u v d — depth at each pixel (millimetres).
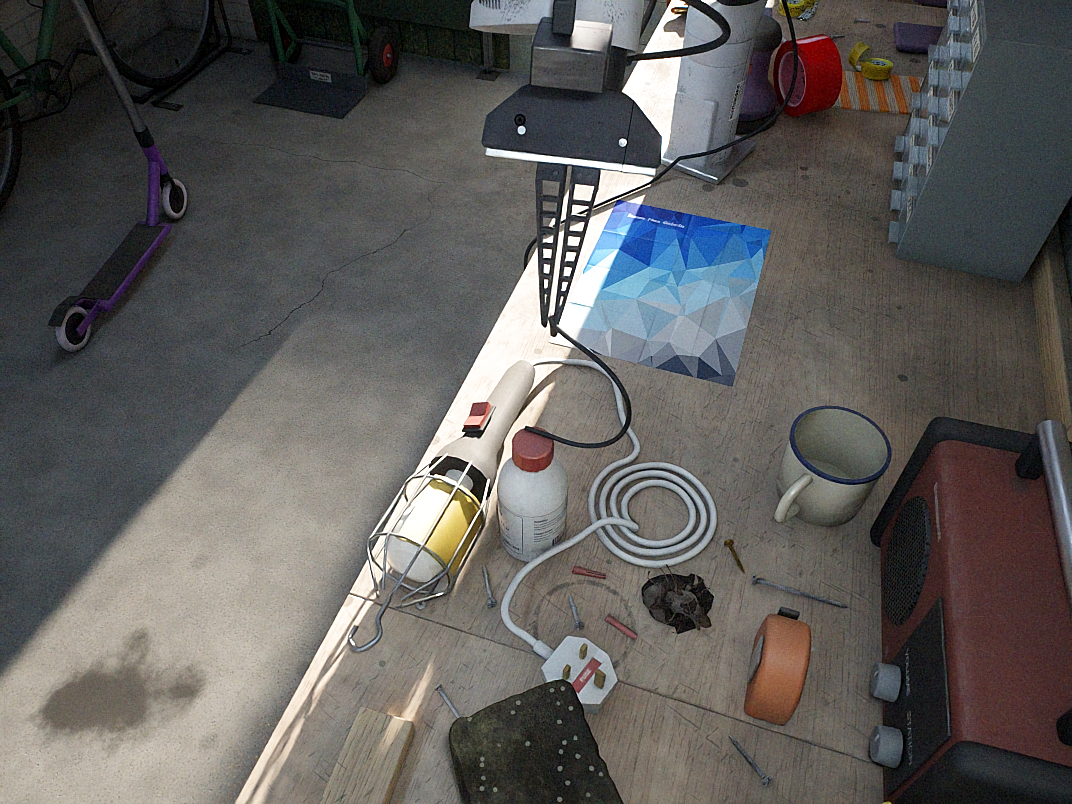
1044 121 856
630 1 537
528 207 2630
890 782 563
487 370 889
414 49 3290
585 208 1085
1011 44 815
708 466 803
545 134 571
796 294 978
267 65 3272
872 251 1036
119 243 2487
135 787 1441
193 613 1666
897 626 626
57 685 1563
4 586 1703
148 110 3025
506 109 569
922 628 564
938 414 851
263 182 2714
